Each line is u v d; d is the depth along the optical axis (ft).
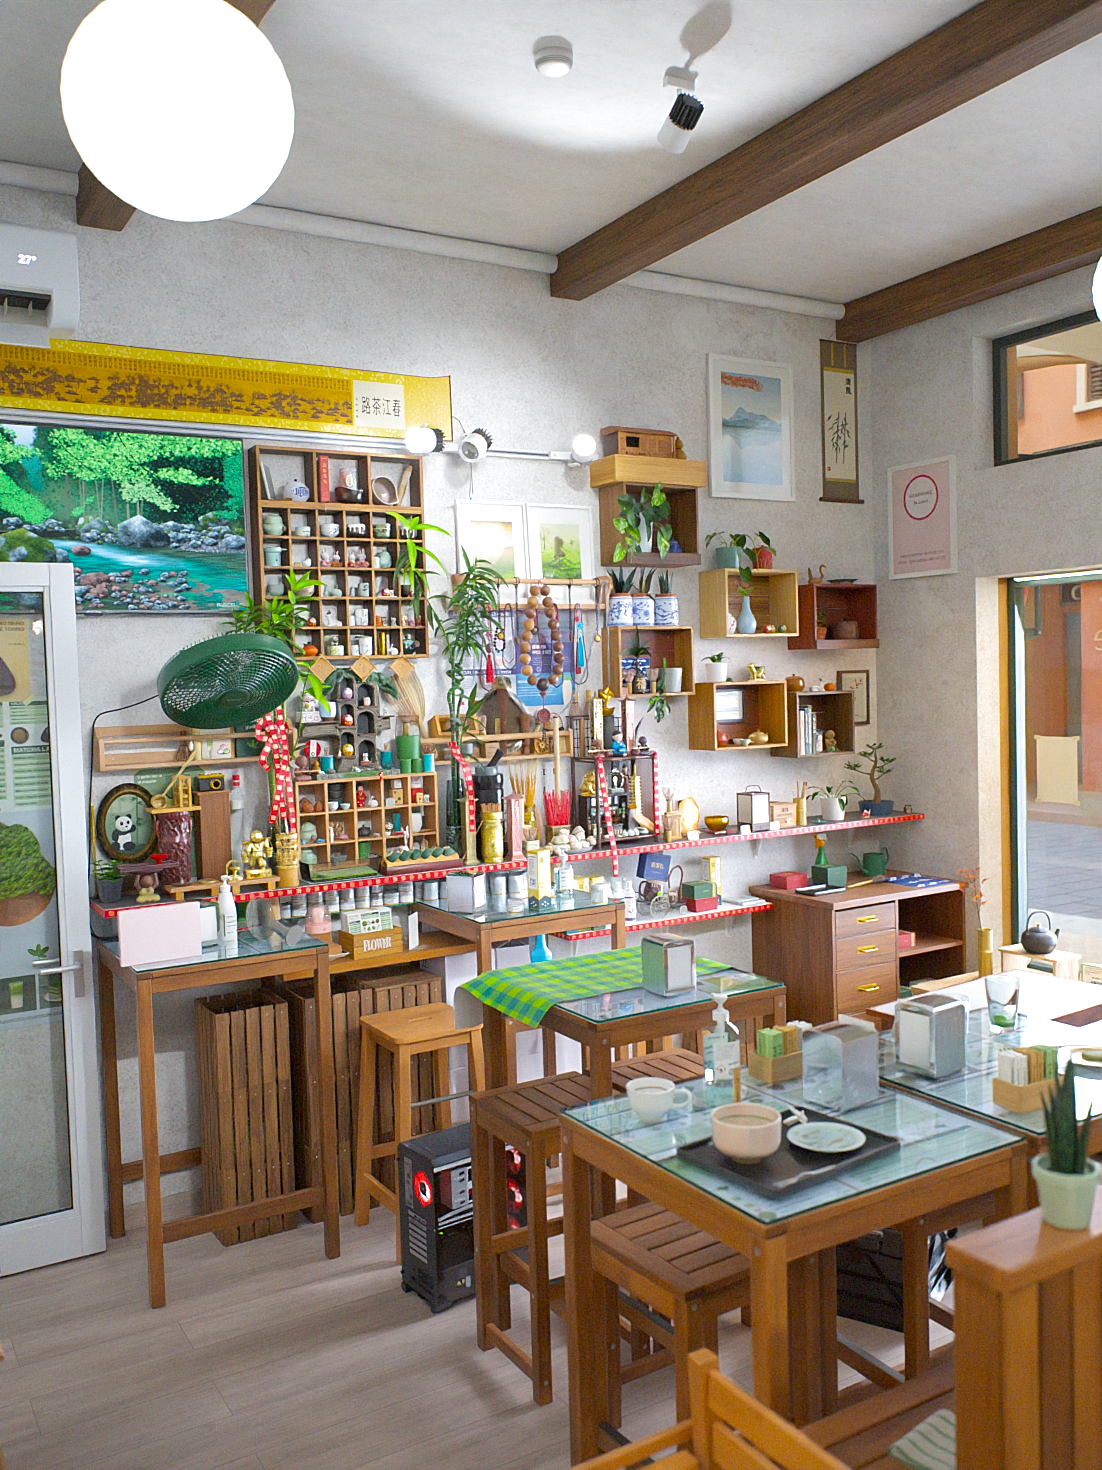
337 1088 14.460
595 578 17.019
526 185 14.368
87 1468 9.983
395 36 10.950
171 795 14.476
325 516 15.362
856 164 14.053
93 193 12.961
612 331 17.458
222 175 7.518
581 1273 8.004
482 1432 10.300
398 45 11.107
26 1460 10.111
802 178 13.079
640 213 15.042
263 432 14.872
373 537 15.522
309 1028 14.267
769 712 18.751
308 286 15.175
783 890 18.534
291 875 14.298
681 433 18.117
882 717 20.176
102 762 13.770
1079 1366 5.068
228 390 14.687
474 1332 11.876
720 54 11.446
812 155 12.510
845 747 19.326
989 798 18.714
